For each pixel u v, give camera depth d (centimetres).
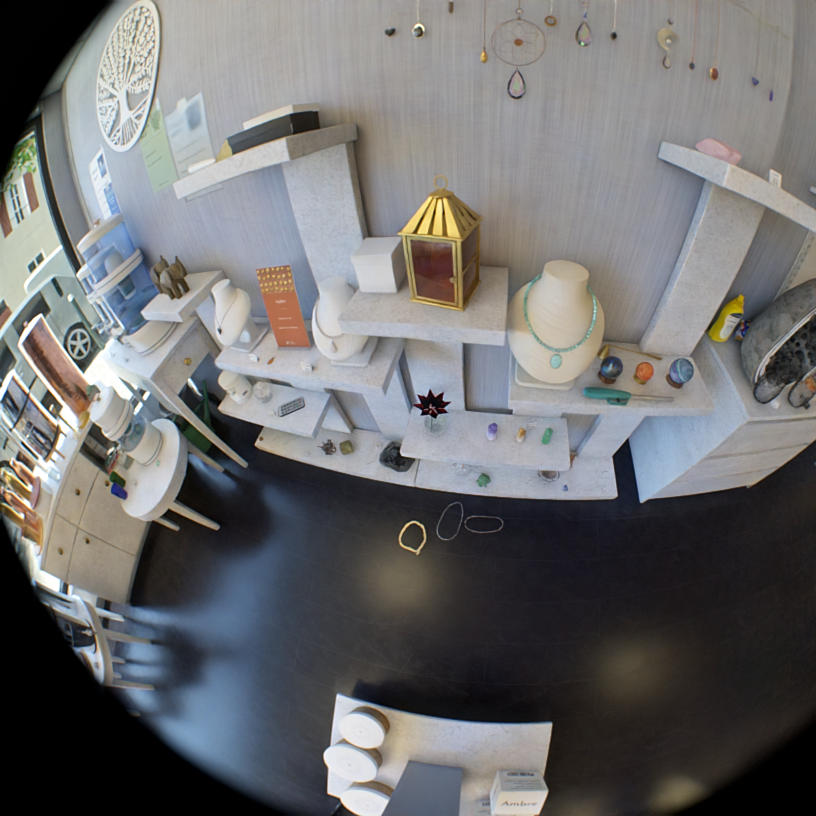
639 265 62.9
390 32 31.2
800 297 49.3
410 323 52.2
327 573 90.6
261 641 59.7
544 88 39.3
